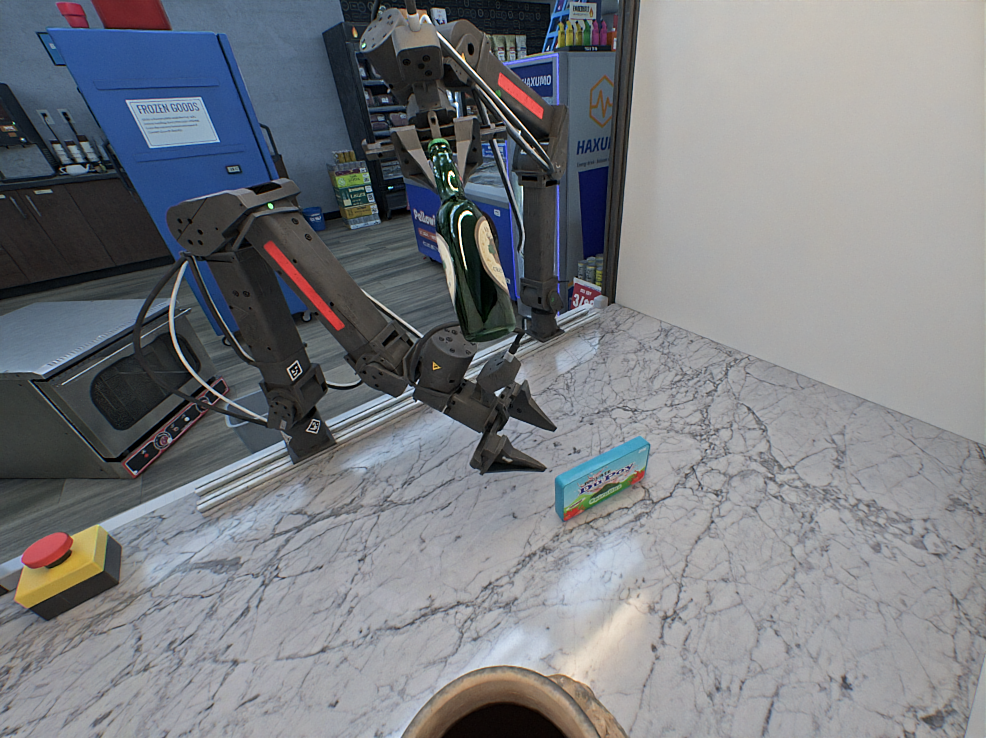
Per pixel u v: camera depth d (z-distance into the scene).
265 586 0.498
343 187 4.717
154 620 0.472
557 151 0.696
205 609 0.479
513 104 0.612
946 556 0.480
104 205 3.688
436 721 0.268
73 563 0.482
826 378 0.755
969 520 0.516
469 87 0.530
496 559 0.509
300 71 4.662
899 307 0.631
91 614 0.483
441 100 0.478
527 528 0.543
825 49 0.586
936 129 0.532
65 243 3.637
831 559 0.484
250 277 0.488
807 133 0.638
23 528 1.506
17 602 0.501
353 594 0.483
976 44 0.483
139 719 0.395
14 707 0.410
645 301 1.021
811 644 0.413
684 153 0.801
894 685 0.382
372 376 0.509
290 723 0.385
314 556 0.527
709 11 0.679
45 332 1.628
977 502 0.537
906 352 0.646
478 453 0.490
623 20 0.772
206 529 0.572
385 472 0.641
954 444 0.621
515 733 0.338
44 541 0.482
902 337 0.643
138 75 1.868
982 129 0.503
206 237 0.437
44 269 3.625
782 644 0.415
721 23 0.672
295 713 0.391
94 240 3.740
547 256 0.812
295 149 4.931
